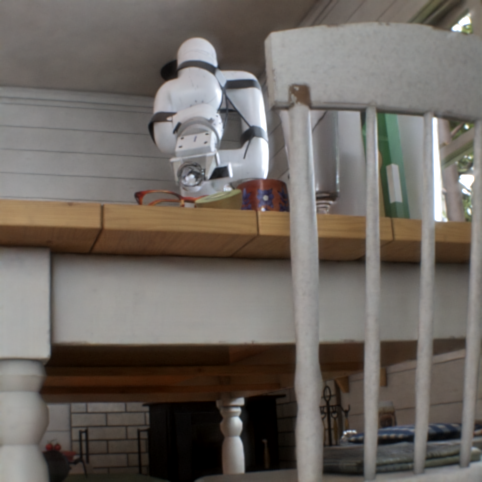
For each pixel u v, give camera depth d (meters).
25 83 4.100
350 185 1.042
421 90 0.777
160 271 0.914
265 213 0.863
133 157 4.276
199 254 0.928
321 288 0.980
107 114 4.292
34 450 0.802
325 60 0.757
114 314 0.882
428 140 0.783
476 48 0.804
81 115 4.238
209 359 1.370
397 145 0.974
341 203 1.045
